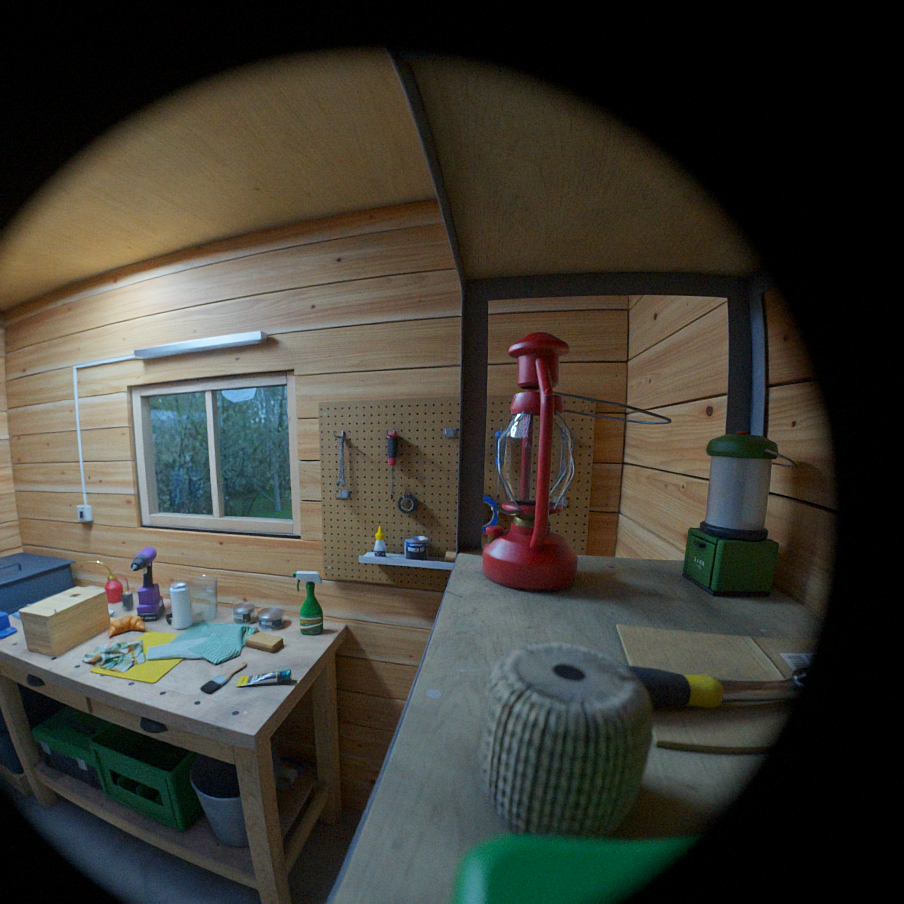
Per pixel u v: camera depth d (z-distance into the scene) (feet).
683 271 1.617
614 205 1.177
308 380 4.520
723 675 0.863
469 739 0.750
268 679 3.602
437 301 3.981
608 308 3.537
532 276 1.835
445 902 0.442
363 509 4.490
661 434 2.816
